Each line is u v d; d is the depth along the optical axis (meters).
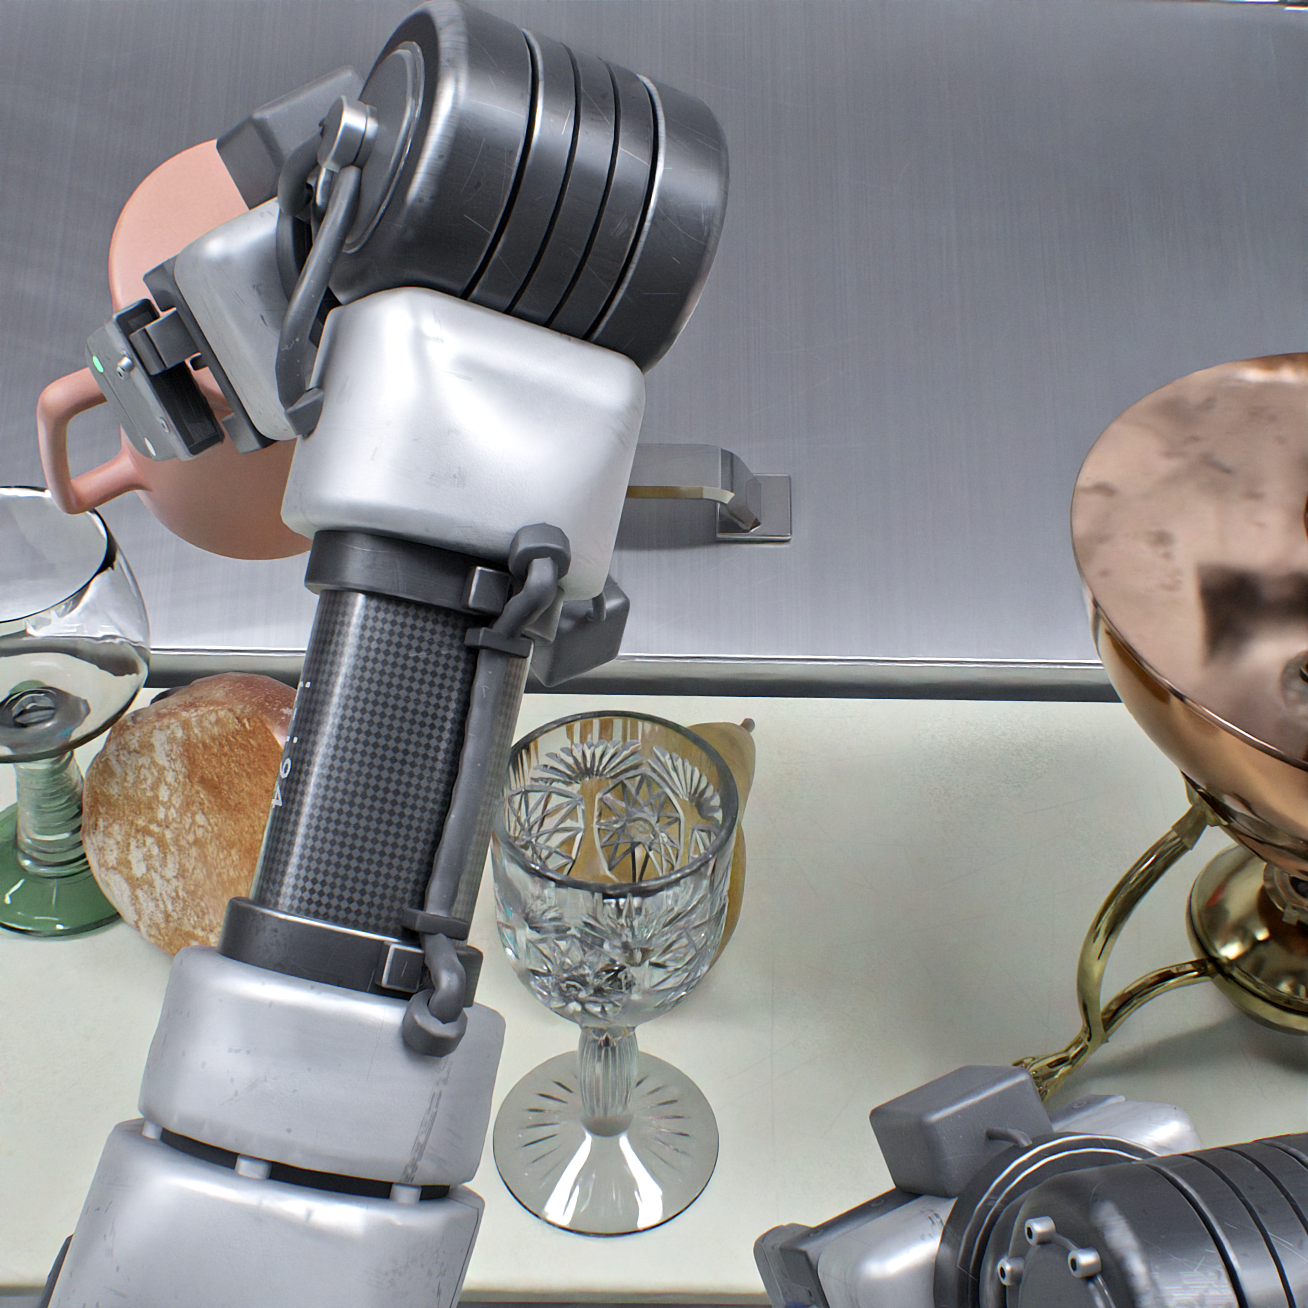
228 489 0.680
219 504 0.691
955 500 0.936
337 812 0.460
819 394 0.954
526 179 0.460
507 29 0.471
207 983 0.452
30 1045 0.769
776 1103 0.759
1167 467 0.686
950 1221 0.515
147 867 0.769
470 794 0.459
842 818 0.858
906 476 0.940
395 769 0.460
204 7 1.024
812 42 1.024
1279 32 1.032
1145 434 0.701
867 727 0.896
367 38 1.019
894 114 1.010
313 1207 0.435
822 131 1.006
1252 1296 0.424
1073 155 1.004
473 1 1.028
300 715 0.472
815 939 0.813
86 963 0.797
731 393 0.953
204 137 0.997
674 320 0.483
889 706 0.905
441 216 0.456
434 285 0.467
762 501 0.929
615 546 0.925
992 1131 0.532
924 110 1.011
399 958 0.450
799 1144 0.747
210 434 0.590
